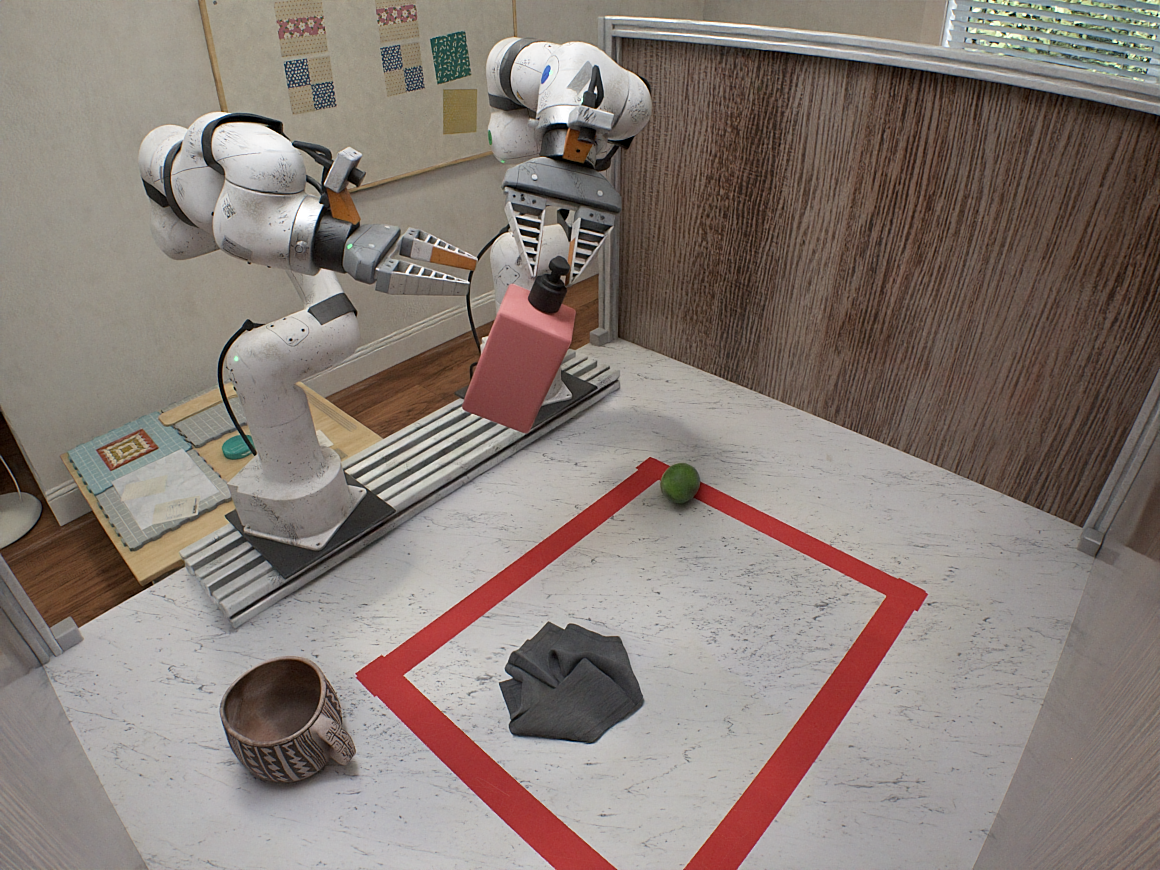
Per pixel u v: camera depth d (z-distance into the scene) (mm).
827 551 969
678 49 1100
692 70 1102
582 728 743
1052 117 791
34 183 1719
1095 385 893
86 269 1912
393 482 1061
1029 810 510
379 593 921
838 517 1025
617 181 1299
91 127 1771
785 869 623
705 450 1166
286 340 826
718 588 919
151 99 1859
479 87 2660
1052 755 540
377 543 998
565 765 721
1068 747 496
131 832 646
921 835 640
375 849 646
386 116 2423
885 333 1083
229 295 2282
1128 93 704
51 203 1772
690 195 1216
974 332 984
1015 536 979
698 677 807
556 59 699
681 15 3357
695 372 1372
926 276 998
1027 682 776
